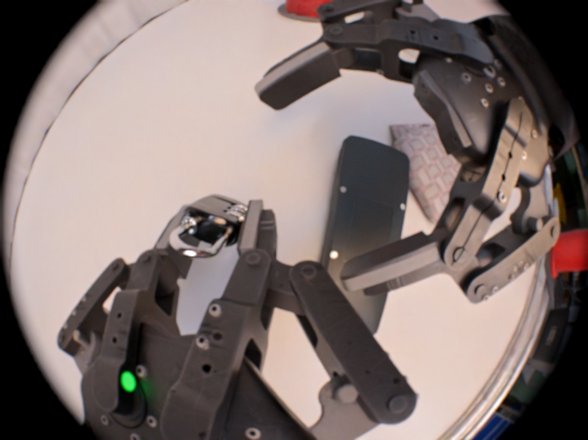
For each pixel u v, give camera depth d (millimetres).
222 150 174
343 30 53
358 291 144
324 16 54
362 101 195
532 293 178
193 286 155
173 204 163
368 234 150
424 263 58
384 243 150
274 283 66
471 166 55
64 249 138
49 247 131
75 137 159
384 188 155
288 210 171
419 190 167
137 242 155
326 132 185
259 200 100
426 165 162
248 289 58
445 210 69
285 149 179
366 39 51
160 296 74
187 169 169
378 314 143
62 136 156
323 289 58
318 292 57
